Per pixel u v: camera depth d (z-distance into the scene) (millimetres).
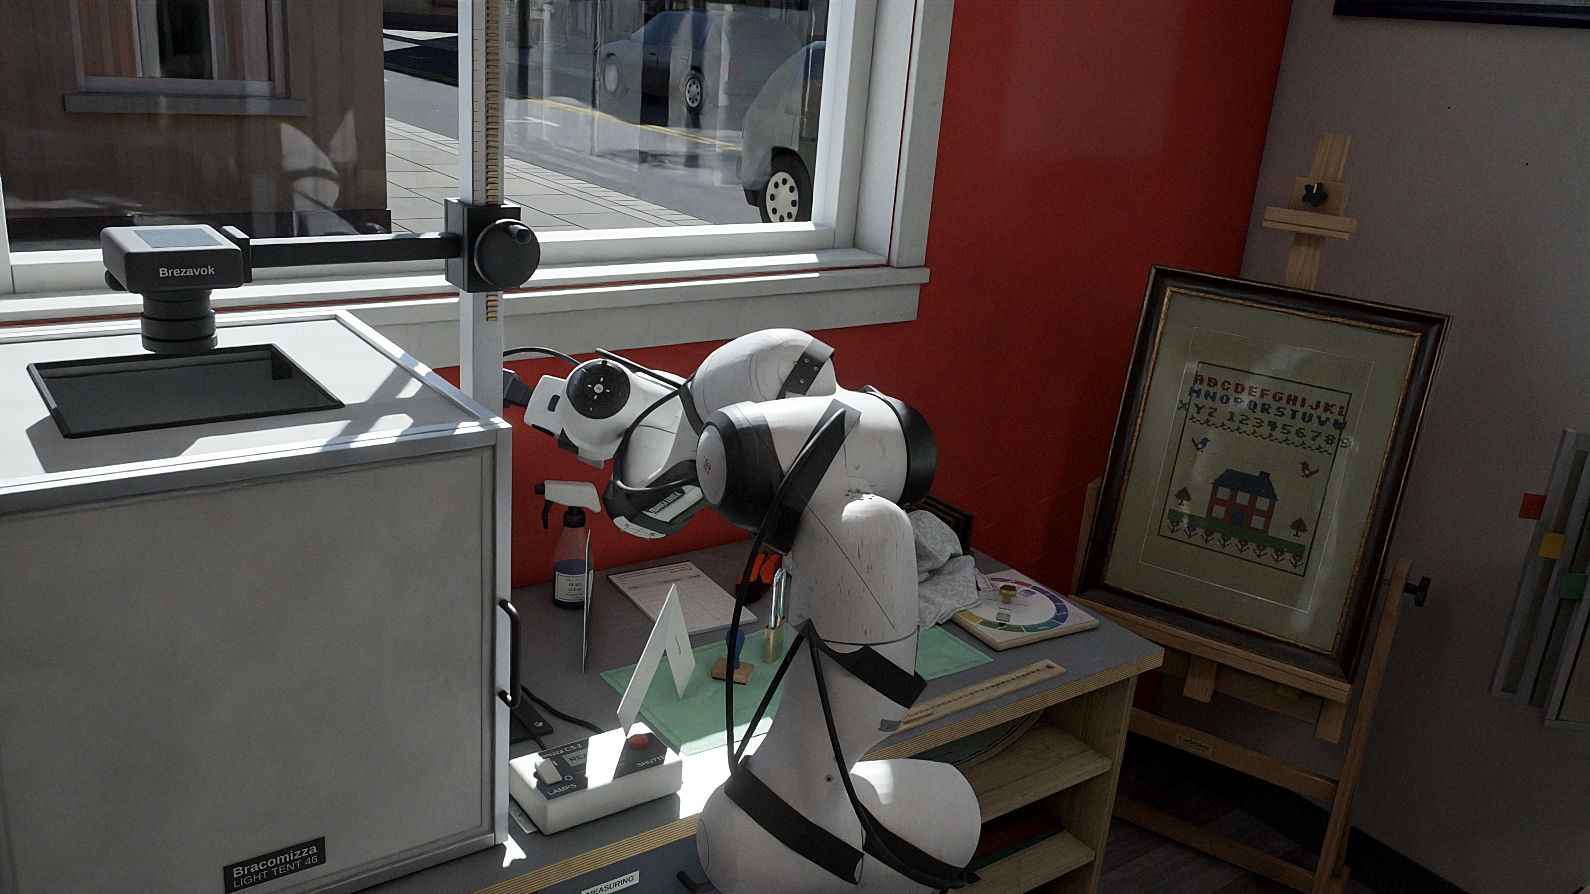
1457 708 2481
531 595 1882
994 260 2291
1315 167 2171
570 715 1580
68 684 1028
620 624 1818
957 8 2063
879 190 2135
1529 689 1978
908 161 2078
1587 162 2173
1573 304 2219
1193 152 2526
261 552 1087
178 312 1189
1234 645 2259
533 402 1559
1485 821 2466
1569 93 2181
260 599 1100
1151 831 2810
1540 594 1973
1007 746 1967
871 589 1034
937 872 1115
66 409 1384
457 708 1252
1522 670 2015
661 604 1873
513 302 1730
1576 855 2337
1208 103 2507
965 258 2247
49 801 1047
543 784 1363
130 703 1062
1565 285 2226
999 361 2381
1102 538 2387
